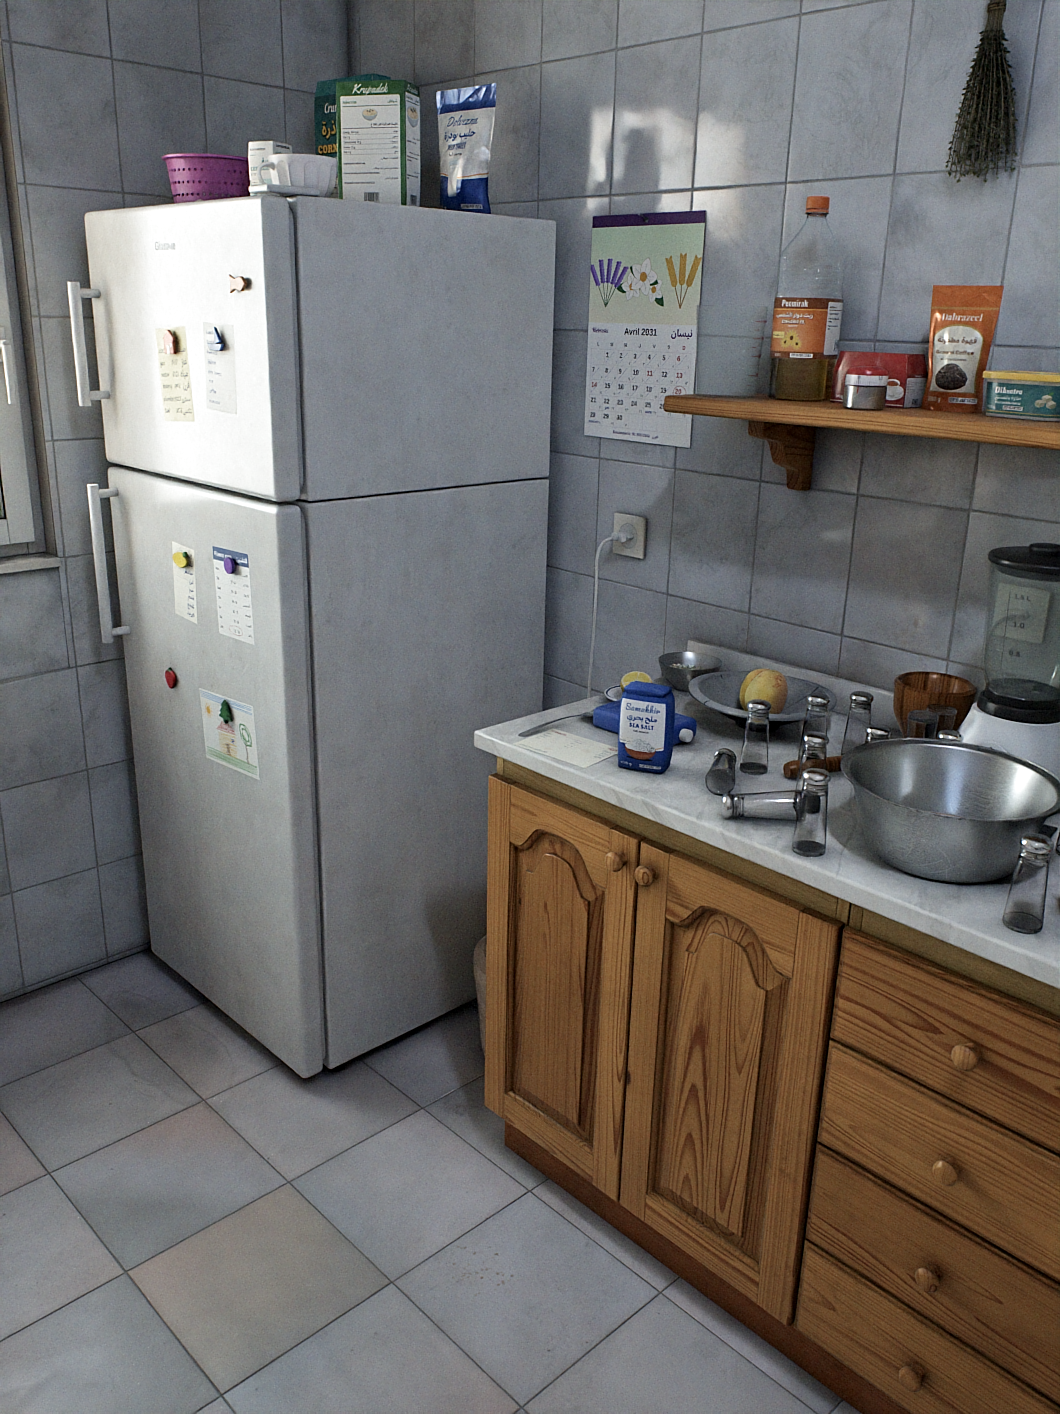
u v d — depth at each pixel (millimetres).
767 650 2181
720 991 1683
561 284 2368
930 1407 1556
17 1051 2512
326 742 2198
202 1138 2264
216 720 2328
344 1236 2035
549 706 2657
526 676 2534
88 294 2300
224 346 2017
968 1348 1498
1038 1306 1404
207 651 2296
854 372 1721
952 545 1873
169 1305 1884
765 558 2141
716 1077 1725
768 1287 1734
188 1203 2099
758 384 2076
